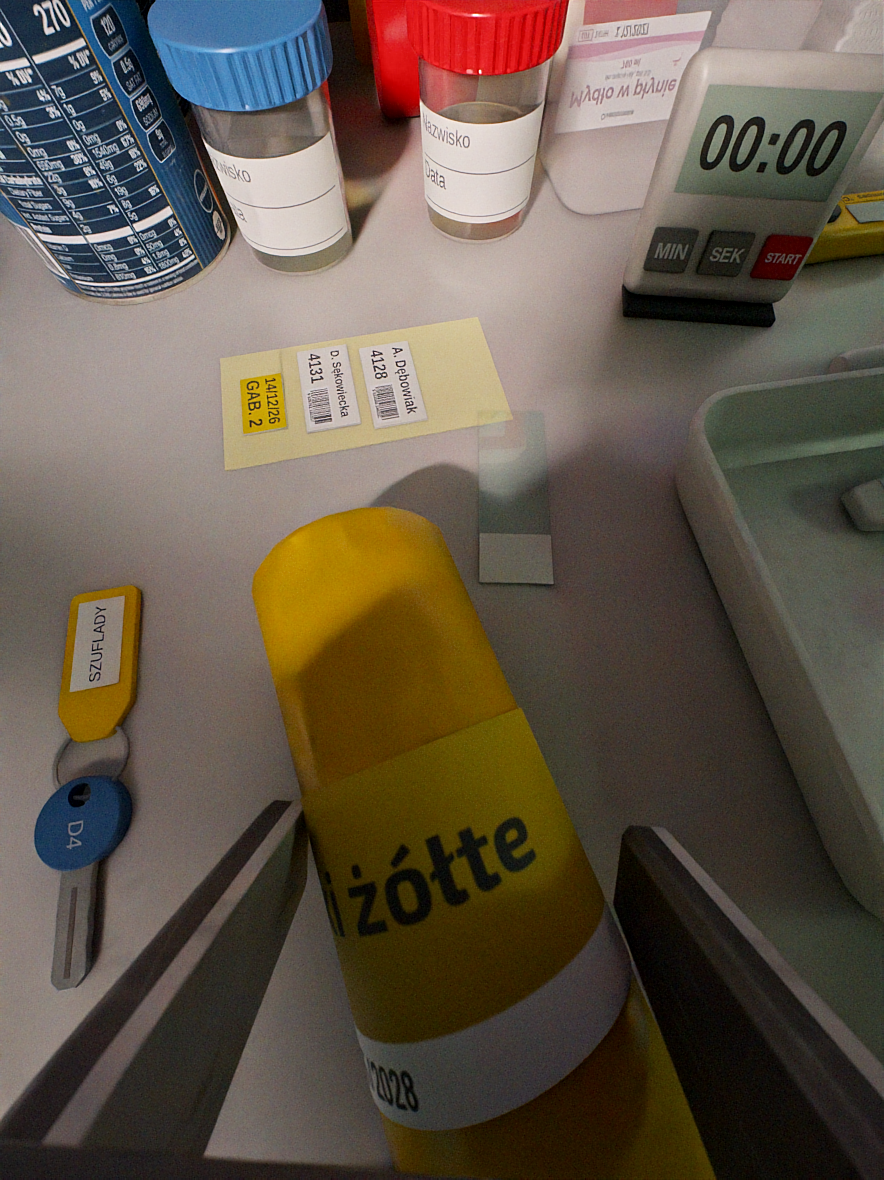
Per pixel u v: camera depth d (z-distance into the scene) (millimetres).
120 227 170
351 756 77
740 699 132
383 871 70
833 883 114
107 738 129
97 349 185
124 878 116
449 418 170
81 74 138
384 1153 97
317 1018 105
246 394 174
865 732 126
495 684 91
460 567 148
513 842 73
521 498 157
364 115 250
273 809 85
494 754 79
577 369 180
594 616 141
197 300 196
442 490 159
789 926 111
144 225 173
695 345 184
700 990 59
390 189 225
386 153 236
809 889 114
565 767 125
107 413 173
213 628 141
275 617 92
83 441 168
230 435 168
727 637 138
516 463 163
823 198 156
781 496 155
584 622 141
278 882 75
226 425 169
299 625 88
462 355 182
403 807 72
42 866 117
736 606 130
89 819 116
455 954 65
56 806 118
